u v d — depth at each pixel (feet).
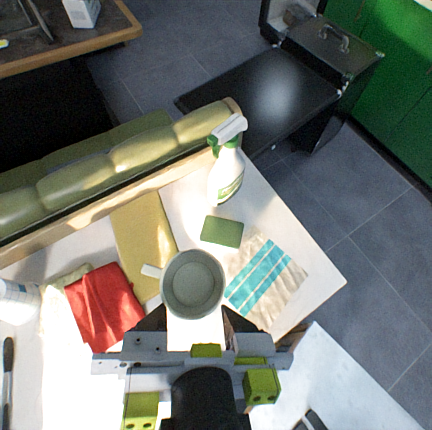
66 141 5.643
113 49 7.479
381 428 1.599
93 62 7.186
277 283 2.069
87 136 5.849
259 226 2.291
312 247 2.231
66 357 1.728
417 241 5.281
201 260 1.304
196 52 7.665
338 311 4.566
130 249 2.091
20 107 4.626
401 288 4.820
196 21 8.401
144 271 1.134
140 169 2.335
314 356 1.756
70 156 4.077
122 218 2.209
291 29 4.753
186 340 1.850
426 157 5.316
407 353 4.327
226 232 2.130
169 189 2.407
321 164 6.037
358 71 4.295
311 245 2.239
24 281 1.965
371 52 4.575
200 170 2.525
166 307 1.071
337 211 5.489
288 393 1.652
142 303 1.930
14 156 5.231
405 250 5.175
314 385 1.680
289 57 4.703
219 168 1.976
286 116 4.015
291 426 1.577
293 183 5.747
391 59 5.050
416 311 4.647
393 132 5.670
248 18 8.665
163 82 6.987
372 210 5.552
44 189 2.081
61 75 4.619
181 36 7.981
